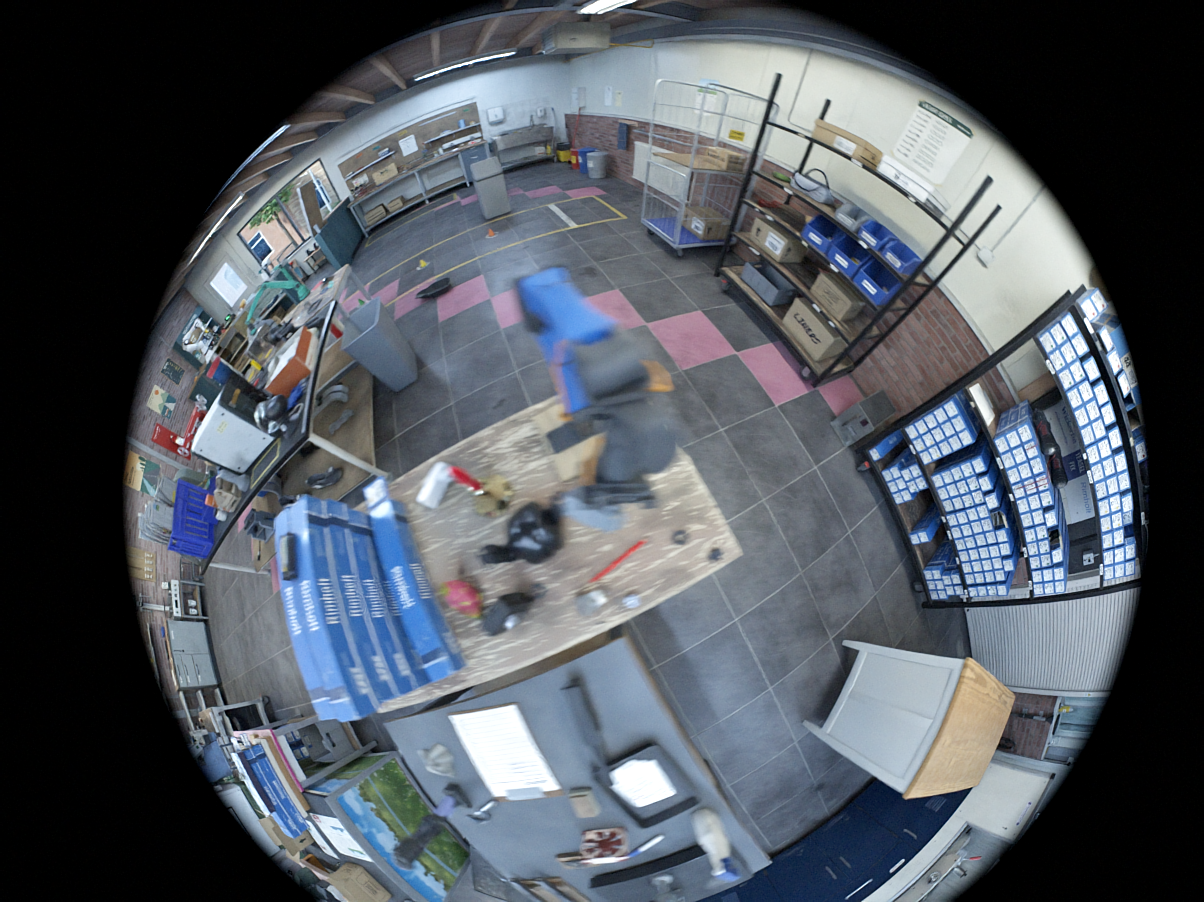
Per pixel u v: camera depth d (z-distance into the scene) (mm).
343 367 1492
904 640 1391
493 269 2056
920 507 1476
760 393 1798
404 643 534
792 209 1340
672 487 748
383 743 997
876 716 827
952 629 1411
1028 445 489
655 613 1400
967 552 973
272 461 677
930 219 650
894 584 1501
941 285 840
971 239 423
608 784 464
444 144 1994
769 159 1210
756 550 1515
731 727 1240
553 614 646
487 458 738
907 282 769
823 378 1634
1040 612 615
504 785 485
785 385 1840
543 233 2265
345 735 813
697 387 1769
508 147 2548
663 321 1918
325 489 1245
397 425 1582
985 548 843
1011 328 556
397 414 1604
